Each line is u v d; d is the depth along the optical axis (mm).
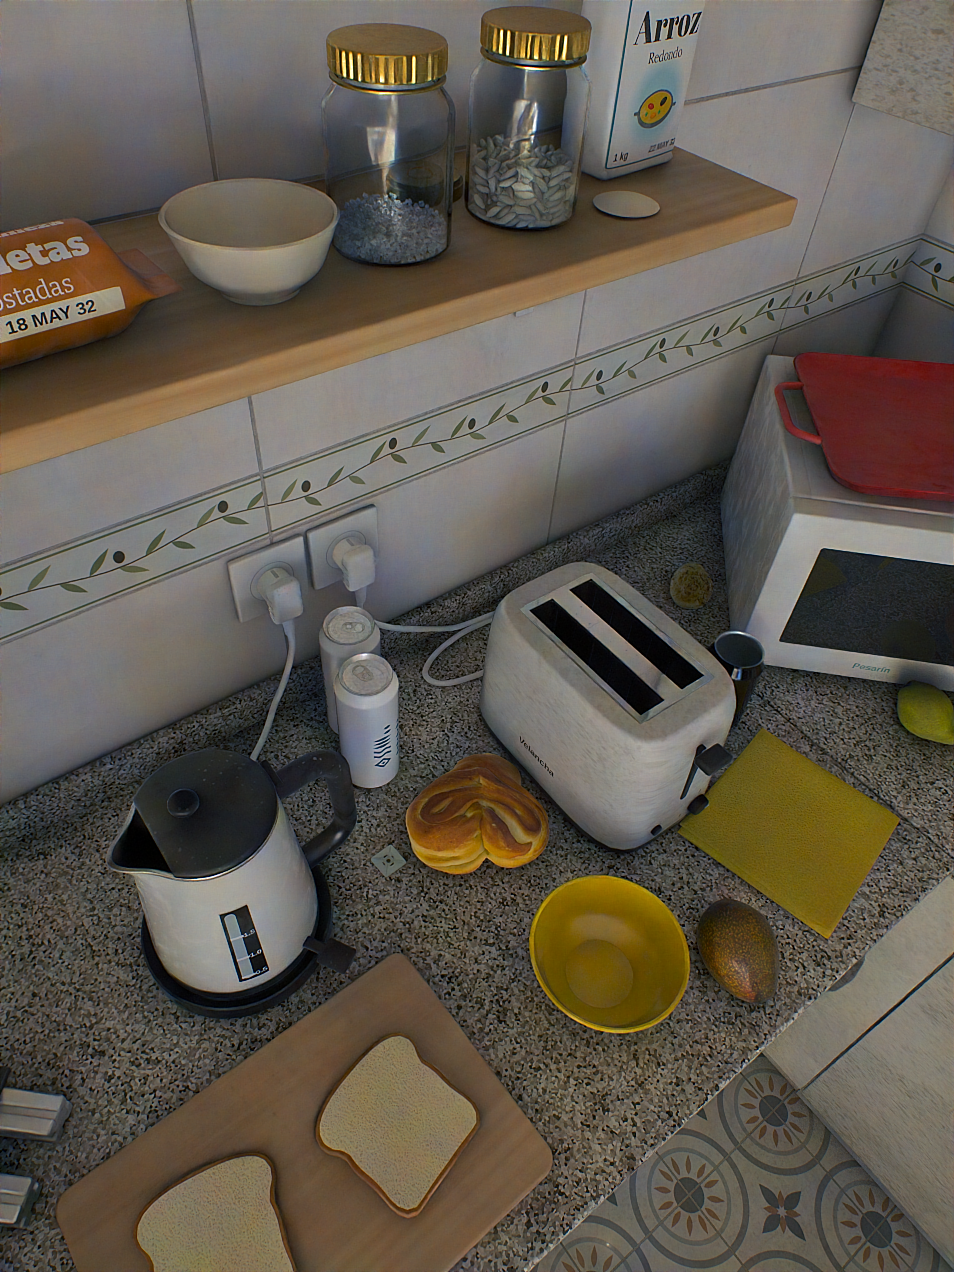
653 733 810
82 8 523
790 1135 1567
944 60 898
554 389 1008
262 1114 732
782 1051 1476
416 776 989
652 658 919
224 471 797
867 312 1348
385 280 563
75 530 741
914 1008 1163
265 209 557
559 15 571
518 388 969
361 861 913
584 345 992
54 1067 763
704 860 934
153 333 502
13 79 524
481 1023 807
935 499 953
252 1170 693
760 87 909
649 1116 760
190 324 512
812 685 1113
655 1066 789
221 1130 722
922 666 1074
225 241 555
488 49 559
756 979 798
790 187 1041
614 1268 1420
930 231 1291
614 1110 762
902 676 1091
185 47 568
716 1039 807
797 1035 1419
